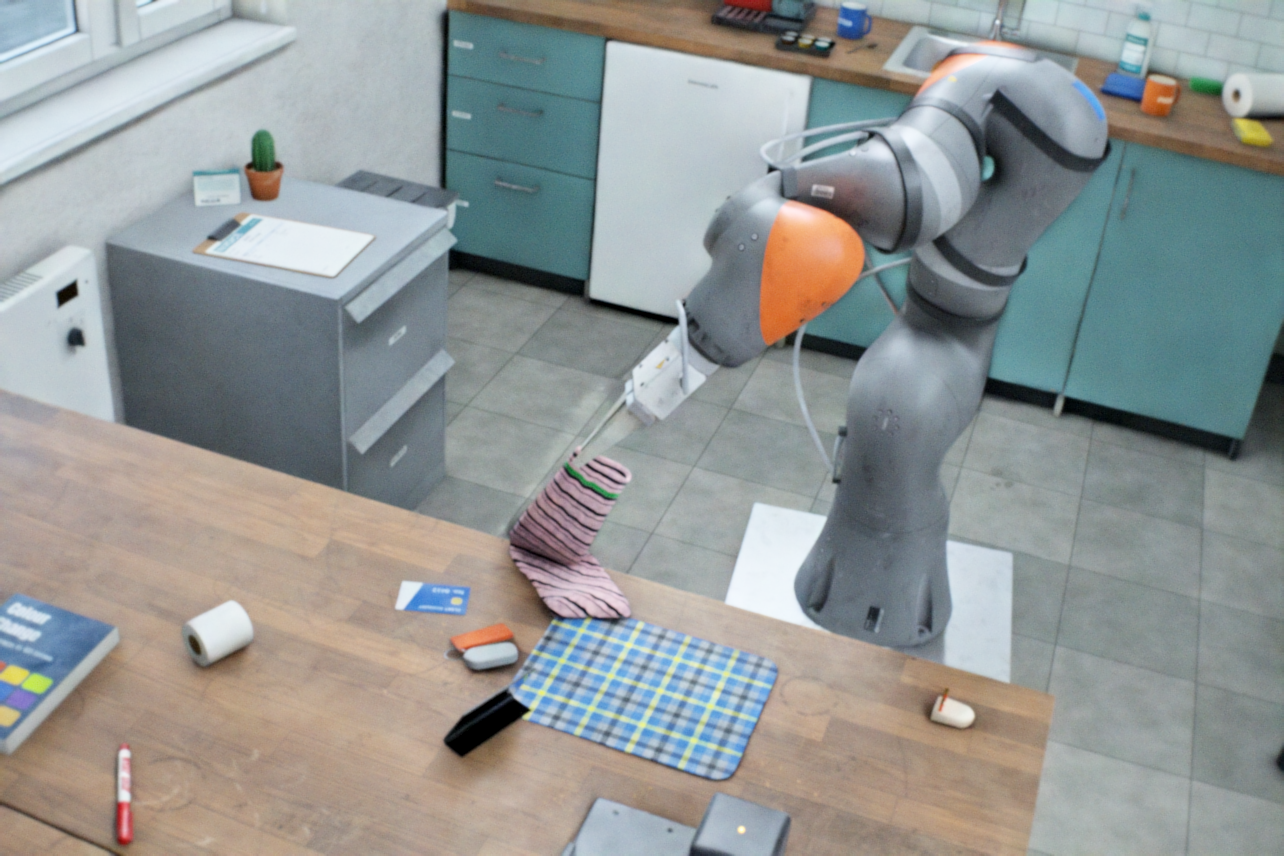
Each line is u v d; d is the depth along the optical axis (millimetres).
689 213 4189
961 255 1762
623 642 1718
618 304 4517
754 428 3946
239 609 1631
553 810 1482
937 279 1796
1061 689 3109
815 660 1721
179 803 1441
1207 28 4006
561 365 4158
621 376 4131
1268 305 3740
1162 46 4077
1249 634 3322
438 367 3368
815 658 1724
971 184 1609
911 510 1951
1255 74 3800
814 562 2092
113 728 1522
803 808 1512
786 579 2165
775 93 3923
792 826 1489
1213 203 3666
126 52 3139
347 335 2927
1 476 1900
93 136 2824
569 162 4273
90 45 2985
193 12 3306
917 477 1909
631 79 4050
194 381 3093
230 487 1926
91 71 3041
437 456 3549
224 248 2996
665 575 3353
